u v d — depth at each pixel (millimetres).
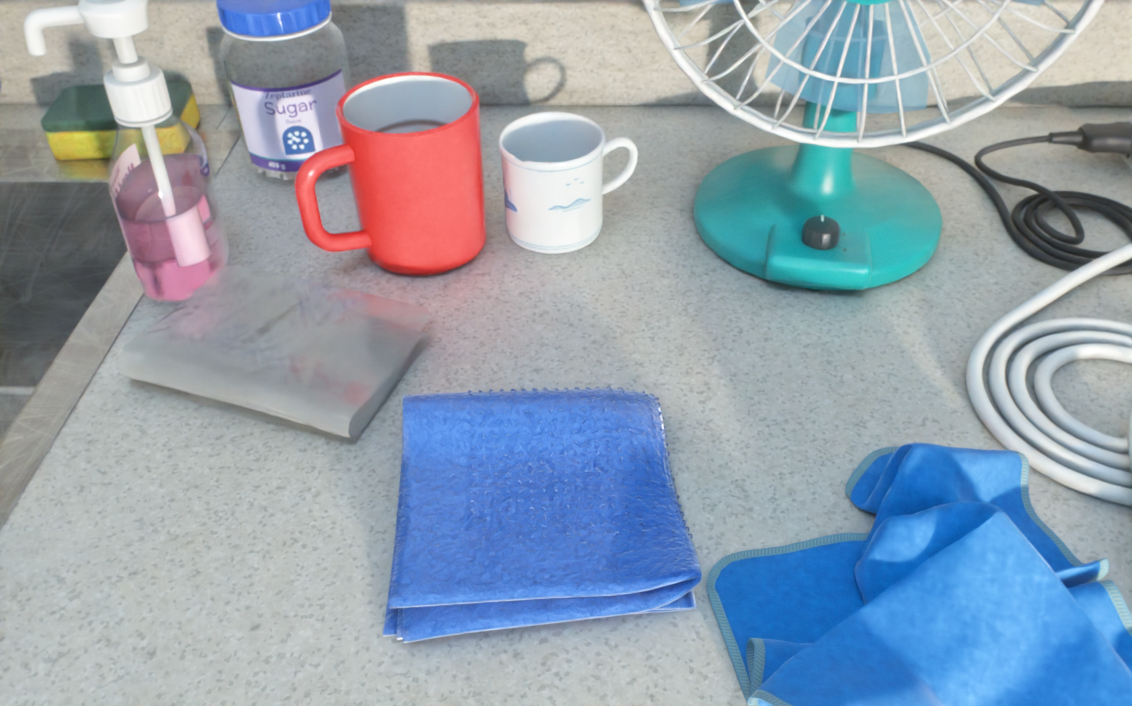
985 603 386
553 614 405
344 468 481
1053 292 563
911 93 752
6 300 757
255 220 652
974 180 676
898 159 700
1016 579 388
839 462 479
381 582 430
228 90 772
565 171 578
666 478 461
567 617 404
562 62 746
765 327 559
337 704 386
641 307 575
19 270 740
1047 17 710
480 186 591
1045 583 388
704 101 762
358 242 589
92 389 528
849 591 420
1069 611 383
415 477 459
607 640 406
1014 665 381
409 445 468
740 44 732
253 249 627
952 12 711
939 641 383
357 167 561
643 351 545
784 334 554
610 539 431
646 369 533
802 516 454
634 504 446
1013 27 716
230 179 693
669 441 492
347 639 408
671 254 615
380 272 605
